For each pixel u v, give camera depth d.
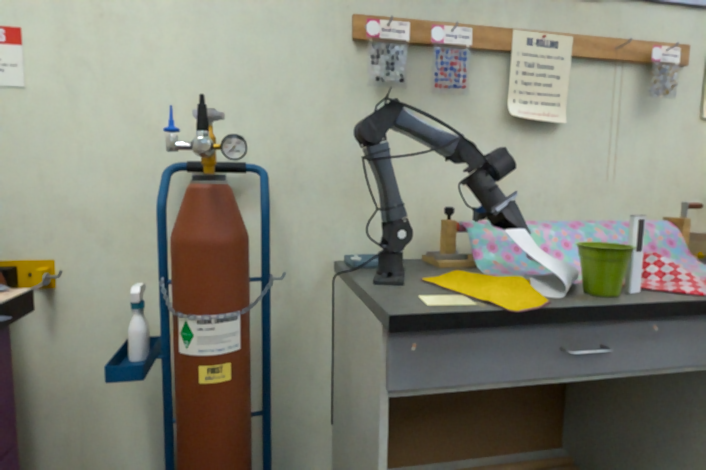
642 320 0.971
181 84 1.254
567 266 1.038
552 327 0.926
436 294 0.977
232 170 1.256
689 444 1.154
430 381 0.883
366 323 0.988
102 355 1.291
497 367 0.910
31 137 1.194
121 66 1.219
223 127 1.289
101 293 1.272
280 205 1.347
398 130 1.109
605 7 1.493
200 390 1.003
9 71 1.164
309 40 1.312
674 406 1.194
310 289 1.394
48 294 1.244
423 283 1.085
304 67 1.317
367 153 1.088
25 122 1.187
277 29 1.290
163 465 1.361
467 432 1.551
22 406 1.262
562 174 1.529
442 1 1.379
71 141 1.214
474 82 1.429
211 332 0.991
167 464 1.201
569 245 1.357
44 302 1.244
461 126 1.436
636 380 1.313
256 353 1.381
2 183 1.192
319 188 1.365
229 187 1.035
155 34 1.227
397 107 1.068
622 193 1.586
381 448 0.899
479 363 0.901
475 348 0.895
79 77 1.201
